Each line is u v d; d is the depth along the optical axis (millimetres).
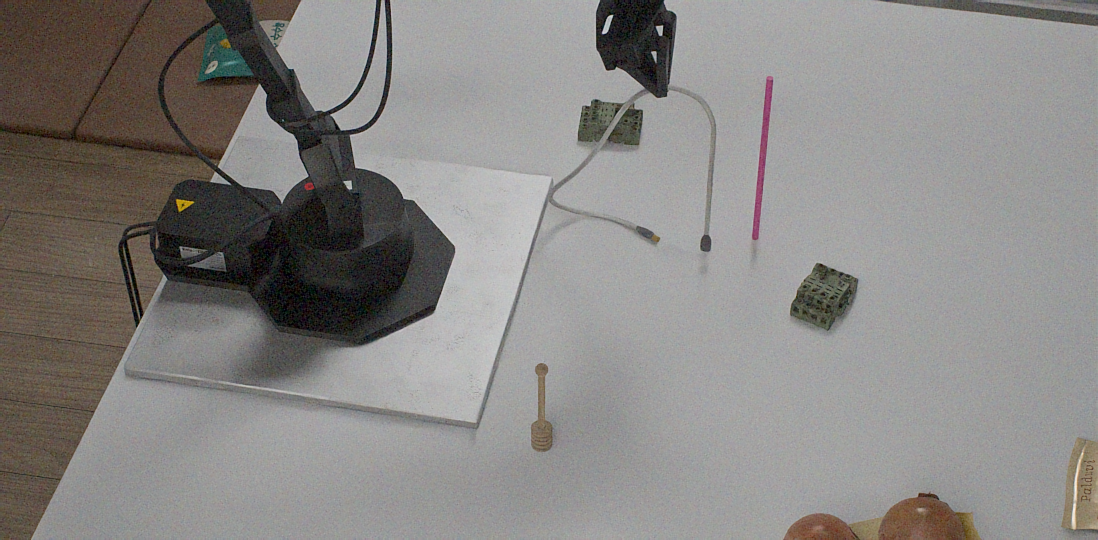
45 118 3471
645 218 2015
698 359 1870
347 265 1858
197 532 1723
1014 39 2229
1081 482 1744
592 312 1917
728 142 2101
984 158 2080
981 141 2100
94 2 3721
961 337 1889
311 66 2201
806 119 2129
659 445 1793
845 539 1631
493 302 1911
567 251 1980
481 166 2076
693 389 1842
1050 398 1831
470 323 1890
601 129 2089
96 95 3518
